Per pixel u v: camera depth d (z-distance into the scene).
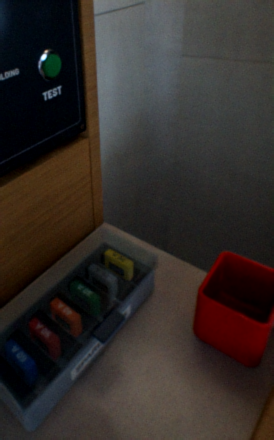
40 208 0.352
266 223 0.938
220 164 0.965
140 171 1.087
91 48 0.336
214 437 0.234
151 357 0.286
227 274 0.316
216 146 0.952
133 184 1.078
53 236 0.381
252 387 0.258
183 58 0.917
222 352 0.282
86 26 0.322
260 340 0.251
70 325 0.288
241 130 0.884
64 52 0.314
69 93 0.334
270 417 0.222
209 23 0.835
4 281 0.344
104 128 0.883
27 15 0.274
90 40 0.332
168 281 0.351
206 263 1.147
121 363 0.284
